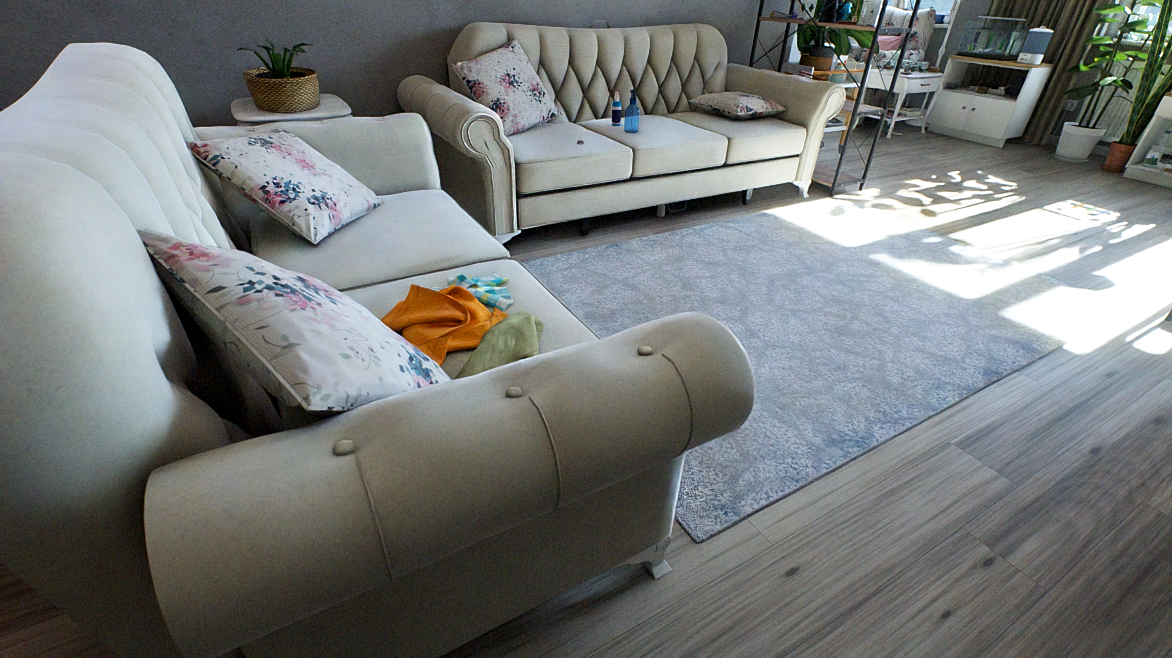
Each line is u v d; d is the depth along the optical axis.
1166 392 1.844
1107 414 1.733
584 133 2.771
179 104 1.507
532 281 1.412
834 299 2.293
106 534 0.551
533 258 2.542
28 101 0.927
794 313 2.181
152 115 1.100
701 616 1.128
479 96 2.614
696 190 2.958
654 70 3.275
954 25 5.446
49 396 0.480
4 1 2.002
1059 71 4.610
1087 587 1.215
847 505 1.386
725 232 2.874
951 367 1.904
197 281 0.713
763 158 3.086
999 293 2.398
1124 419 1.715
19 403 0.469
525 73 2.731
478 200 2.474
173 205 0.966
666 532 1.137
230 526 0.521
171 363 0.671
